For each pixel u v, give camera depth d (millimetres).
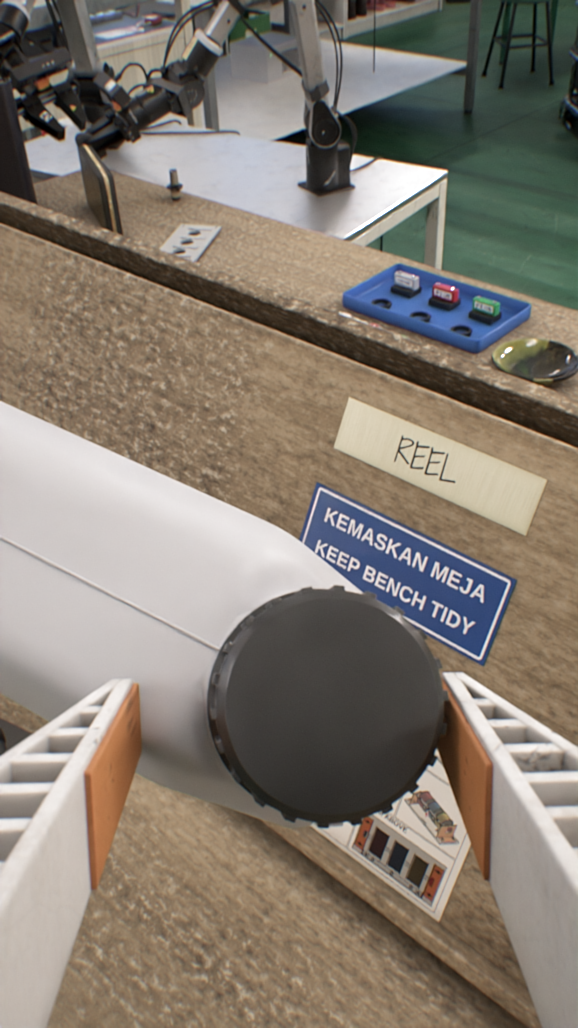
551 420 592
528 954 115
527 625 557
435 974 612
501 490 559
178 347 710
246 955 625
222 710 151
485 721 149
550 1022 106
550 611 548
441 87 5255
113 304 748
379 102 5061
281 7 6197
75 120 1776
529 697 560
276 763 151
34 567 191
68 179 1844
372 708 154
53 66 1716
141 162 2087
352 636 155
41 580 189
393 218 1853
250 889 662
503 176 4101
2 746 743
